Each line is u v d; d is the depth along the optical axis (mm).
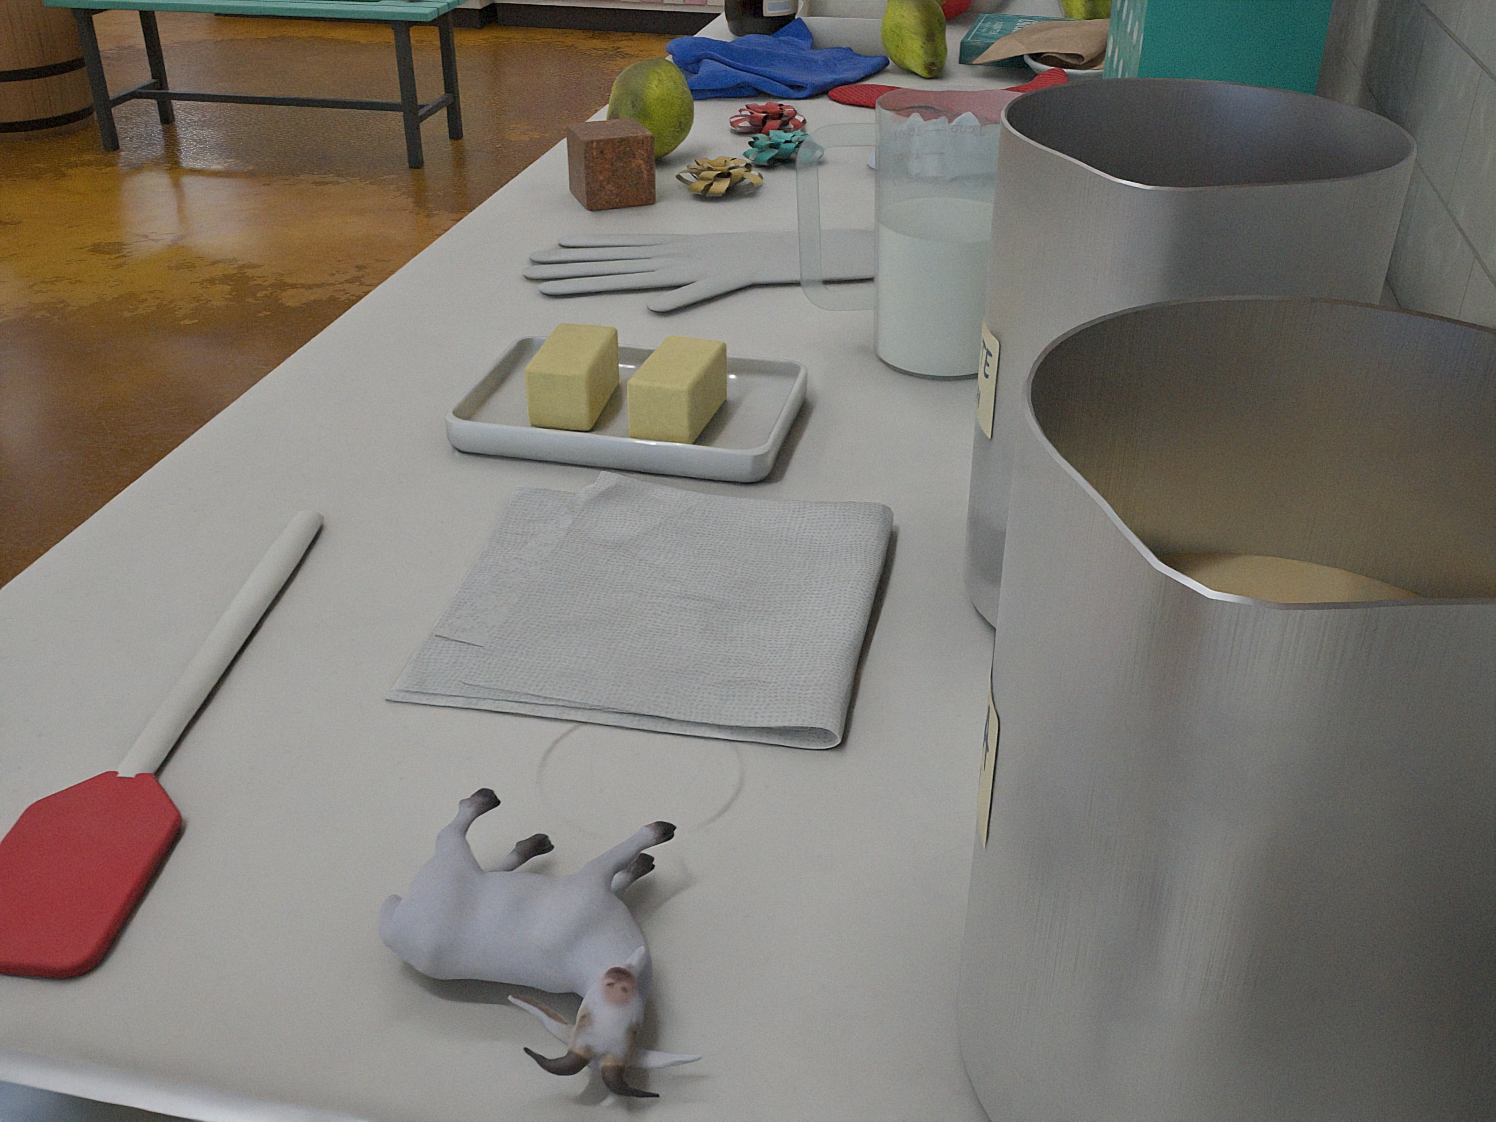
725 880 441
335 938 419
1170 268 431
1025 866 313
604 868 410
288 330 3156
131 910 426
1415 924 266
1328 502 365
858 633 540
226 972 407
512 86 5119
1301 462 362
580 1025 365
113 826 450
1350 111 506
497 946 389
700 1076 378
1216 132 543
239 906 429
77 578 587
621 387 737
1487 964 277
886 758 492
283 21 6124
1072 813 285
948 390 751
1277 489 367
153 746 484
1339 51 1155
